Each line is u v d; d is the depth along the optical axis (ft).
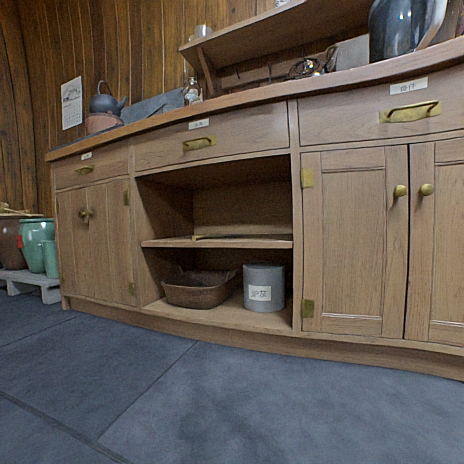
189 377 1.797
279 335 2.103
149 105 4.061
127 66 4.332
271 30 2.794
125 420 1.340
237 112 1.989
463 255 1.450
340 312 1.801
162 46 3.968
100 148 2.688
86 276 2.968
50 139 5.512
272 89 1.791
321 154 1.758
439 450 1.125
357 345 1.842
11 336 2.446
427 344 1.560
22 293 4.170
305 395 1.534
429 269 1.525
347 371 1.763
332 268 1.805
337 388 1.576
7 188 5.267
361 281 1.725
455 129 1.409
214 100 1.994
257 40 2.961
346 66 2.617
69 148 2.841
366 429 1.229
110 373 1.816
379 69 1.488
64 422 1.330
